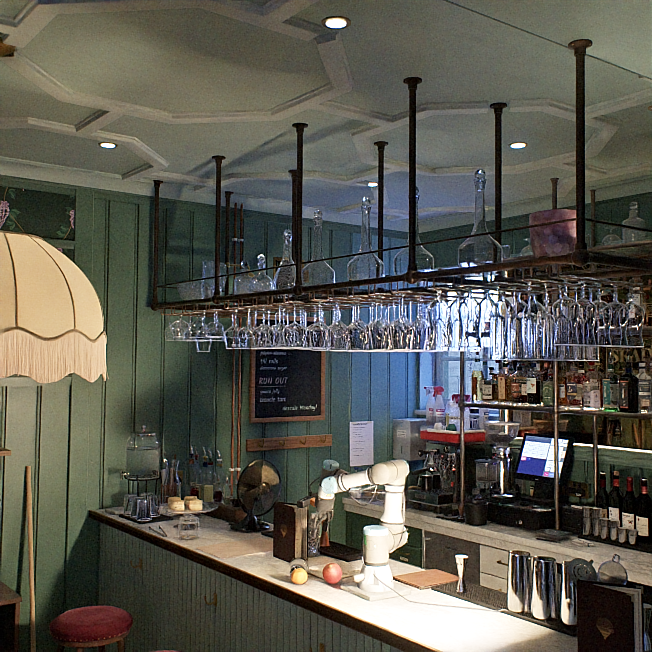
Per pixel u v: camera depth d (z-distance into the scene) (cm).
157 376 462.9
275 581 296.9
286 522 327.0
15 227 418.2
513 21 220.0
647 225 445.6
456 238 270.5
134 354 455.0
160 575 379.4
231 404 491.6
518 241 516.1
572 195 478.7
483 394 483.4
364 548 284.0
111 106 316.8
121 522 402.8
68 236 434.6
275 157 402.4
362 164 415.3
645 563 370.9
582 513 424.1
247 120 332.6
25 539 415.9
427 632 242.6
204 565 333.4
